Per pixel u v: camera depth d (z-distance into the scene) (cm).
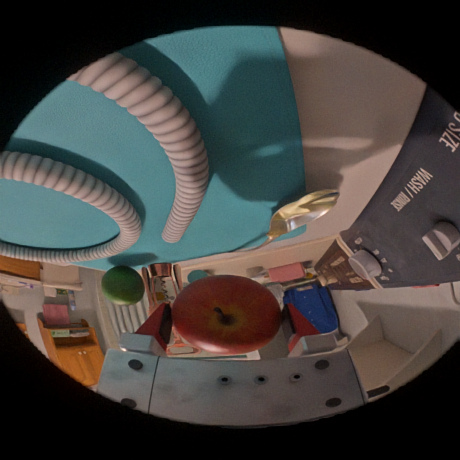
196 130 8.2
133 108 5.7
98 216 15.3
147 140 9.2
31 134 5.8
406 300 58.4
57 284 142.9
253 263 62.8
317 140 12.0
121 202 12.3
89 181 9.6
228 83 6.8
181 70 5.6
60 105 5.1
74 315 162.2
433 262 19.1
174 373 6.2
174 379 5.9
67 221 14.7
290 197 18.7
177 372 6.3
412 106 8.5
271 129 10.2
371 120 10.2
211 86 6.8
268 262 66.1
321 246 57.3
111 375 5.4
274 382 6.1
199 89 6.9
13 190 8.6
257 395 5.4
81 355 121.2
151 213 16.9
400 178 17.3
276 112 8.9
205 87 6.8
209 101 7.7
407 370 32.4
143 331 9.4
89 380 104.4
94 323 183.0
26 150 6.5
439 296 38.7
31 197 10.1
